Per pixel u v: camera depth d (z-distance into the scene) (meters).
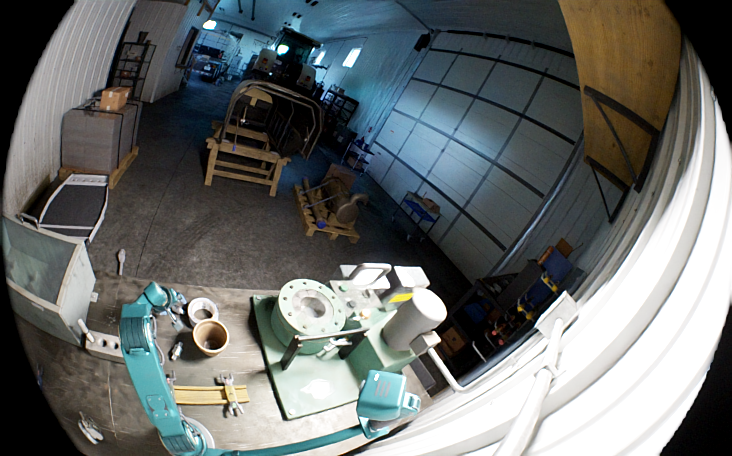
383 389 0.305
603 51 0.278
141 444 0.148
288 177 4.093
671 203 0.122
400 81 6.865
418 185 5.682
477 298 3.936
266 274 2.033
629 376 0.059
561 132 3.075
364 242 3.561
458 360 2.289
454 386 0.558
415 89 6.184
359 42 9.778
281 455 0.279
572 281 0.729
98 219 0.602
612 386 0.072
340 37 11.775
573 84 2.706
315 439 0.320
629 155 0.547
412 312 0.665
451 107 5.135
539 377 0.164
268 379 0.587
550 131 3.250
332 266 2.679
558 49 2.778
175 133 3.090
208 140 2.401
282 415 0.504
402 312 0.705
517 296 1.657
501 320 2.414
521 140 3.739
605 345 0.117
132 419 0.188
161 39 2.638
